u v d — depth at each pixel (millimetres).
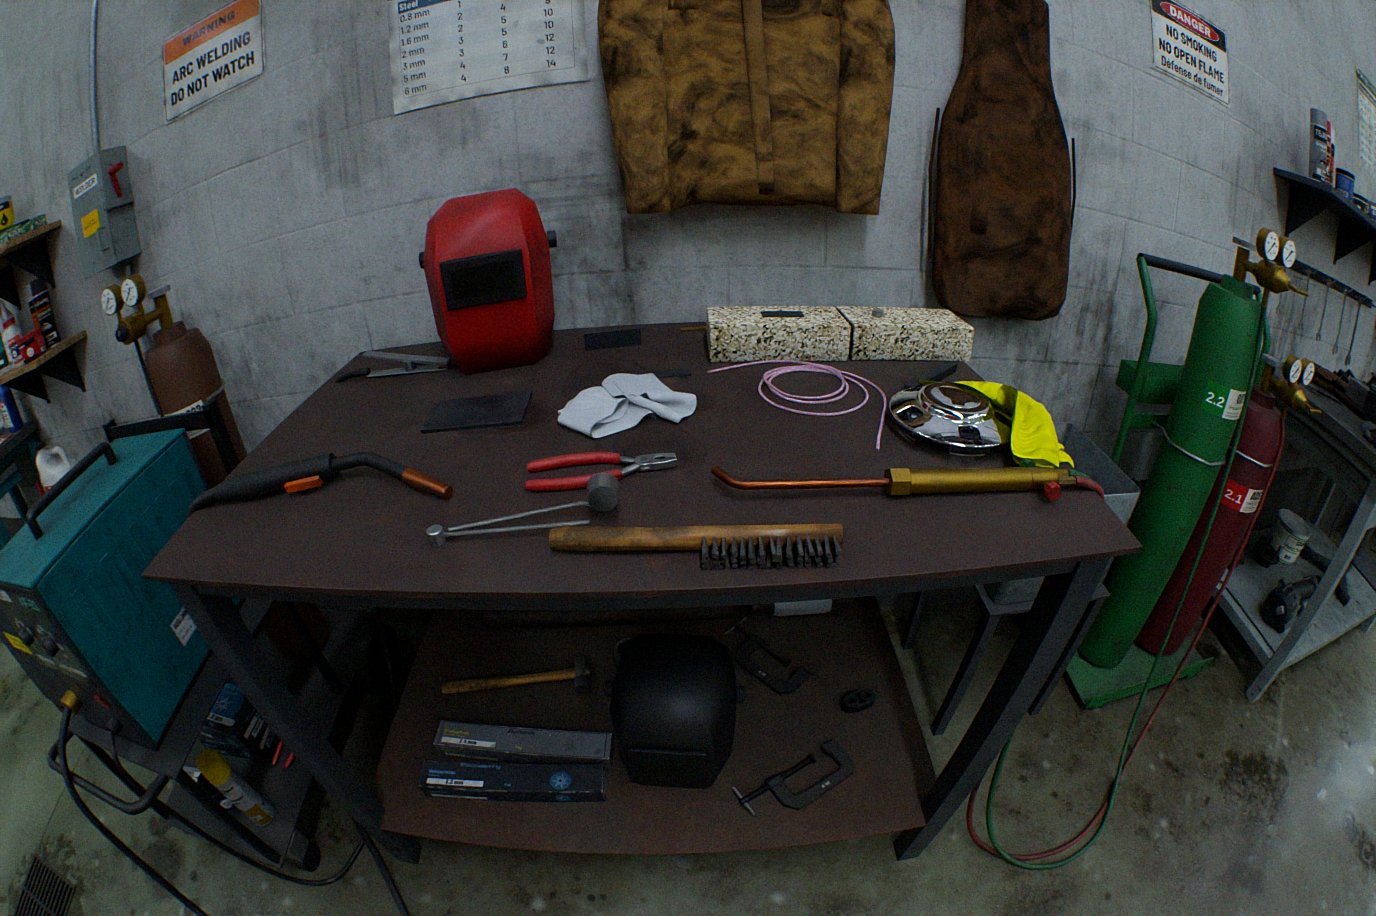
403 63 854
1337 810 588
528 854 1063
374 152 957
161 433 837
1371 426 726
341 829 1063
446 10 800
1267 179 833
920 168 990
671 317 1180
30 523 524
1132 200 964
